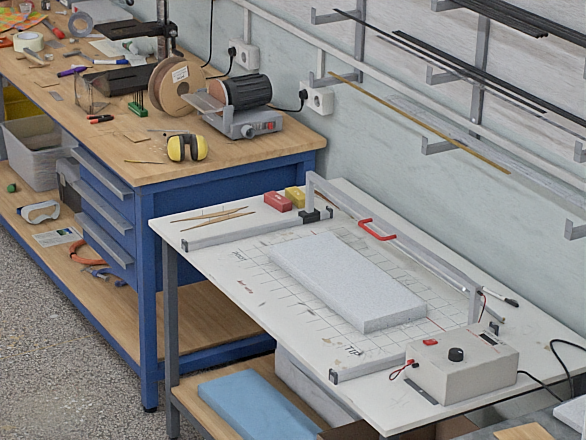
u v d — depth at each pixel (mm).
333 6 4436
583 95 3483
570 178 3570
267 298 3823
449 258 4056
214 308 5025
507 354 3390
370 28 4115
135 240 4476
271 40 4842
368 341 3622
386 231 3866
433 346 3419
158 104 4765
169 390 4492
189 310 5010
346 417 4197
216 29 5198
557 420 3302
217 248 4094
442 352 3394
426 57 4045
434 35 3987
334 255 3976
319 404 4335
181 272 4615
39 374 4941
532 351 3588
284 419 4262
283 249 4006
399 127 4248
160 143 4556
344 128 4536
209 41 5271
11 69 5184
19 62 5256
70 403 4775
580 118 3460
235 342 4840
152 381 4677
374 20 4245
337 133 4582
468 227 4041
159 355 4726
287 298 3825
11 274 5620
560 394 3825
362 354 3562
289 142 4579
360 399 3372
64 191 5778
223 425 4298
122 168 4367
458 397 3356
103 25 4970
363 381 3446
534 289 3828
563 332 3678
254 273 3955
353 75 4357
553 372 3497
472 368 3339
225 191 4573
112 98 4924
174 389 4479
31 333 5199
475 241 4025
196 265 4013
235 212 4319
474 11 3582
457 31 3887
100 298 5081
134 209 4427
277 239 4153
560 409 3305
